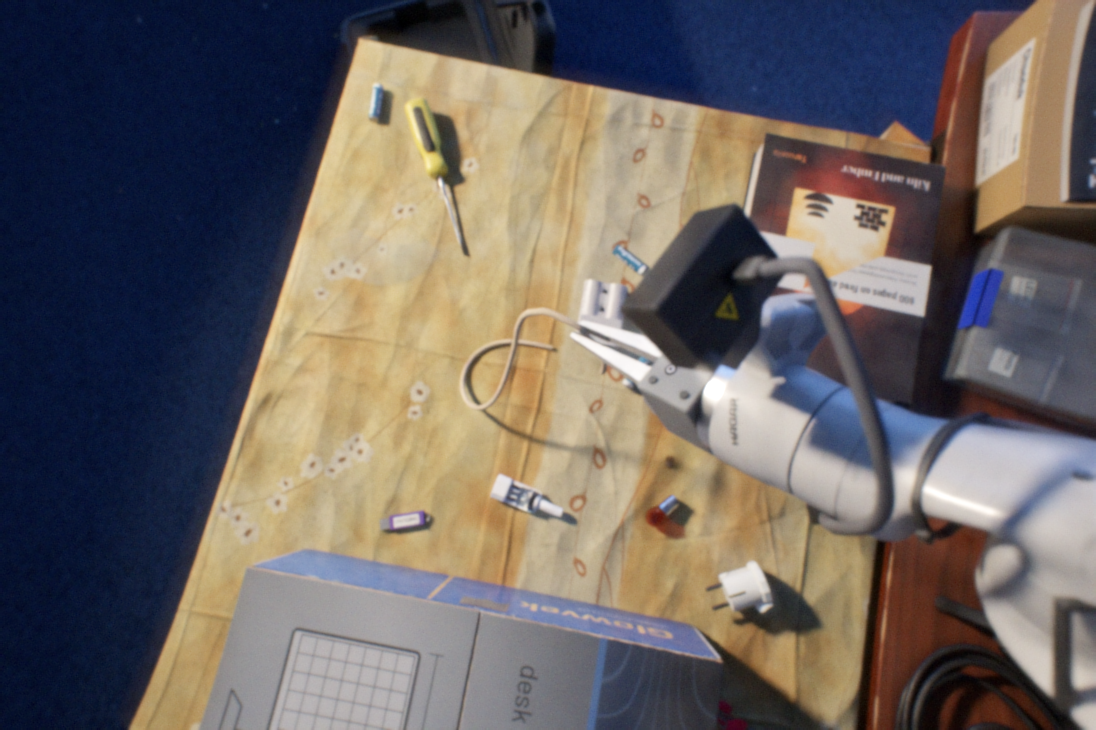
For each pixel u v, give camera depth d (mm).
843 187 740
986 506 262
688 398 373
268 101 1659
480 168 809
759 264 263
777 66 1646
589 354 762
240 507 736
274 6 1708
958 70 812
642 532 723
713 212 285
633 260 767
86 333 1556
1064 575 247
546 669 574
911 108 1616
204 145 1640
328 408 757
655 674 571
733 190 796
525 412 751
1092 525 240
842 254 725
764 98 1630
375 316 776
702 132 809
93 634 1433
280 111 1653
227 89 1667
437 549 725
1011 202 707
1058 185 691
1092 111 696
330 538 730
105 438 1509
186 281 1575
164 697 702
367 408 756
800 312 345
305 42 1687
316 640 582
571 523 727
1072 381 735
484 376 760
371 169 811
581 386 755
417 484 739
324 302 780
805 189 740
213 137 1644
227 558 727
